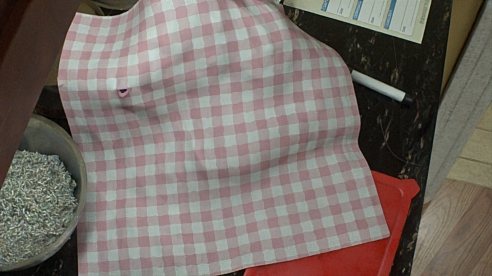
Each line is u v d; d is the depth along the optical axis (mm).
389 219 920
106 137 932
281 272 888
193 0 868
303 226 914
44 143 920
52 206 895
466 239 1875
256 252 895
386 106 1001
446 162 1699
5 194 888
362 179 940
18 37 391
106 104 891
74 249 904
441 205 1917
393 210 925
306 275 887
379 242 906
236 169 906
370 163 962
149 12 874
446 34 1056
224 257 901
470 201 1923
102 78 880
